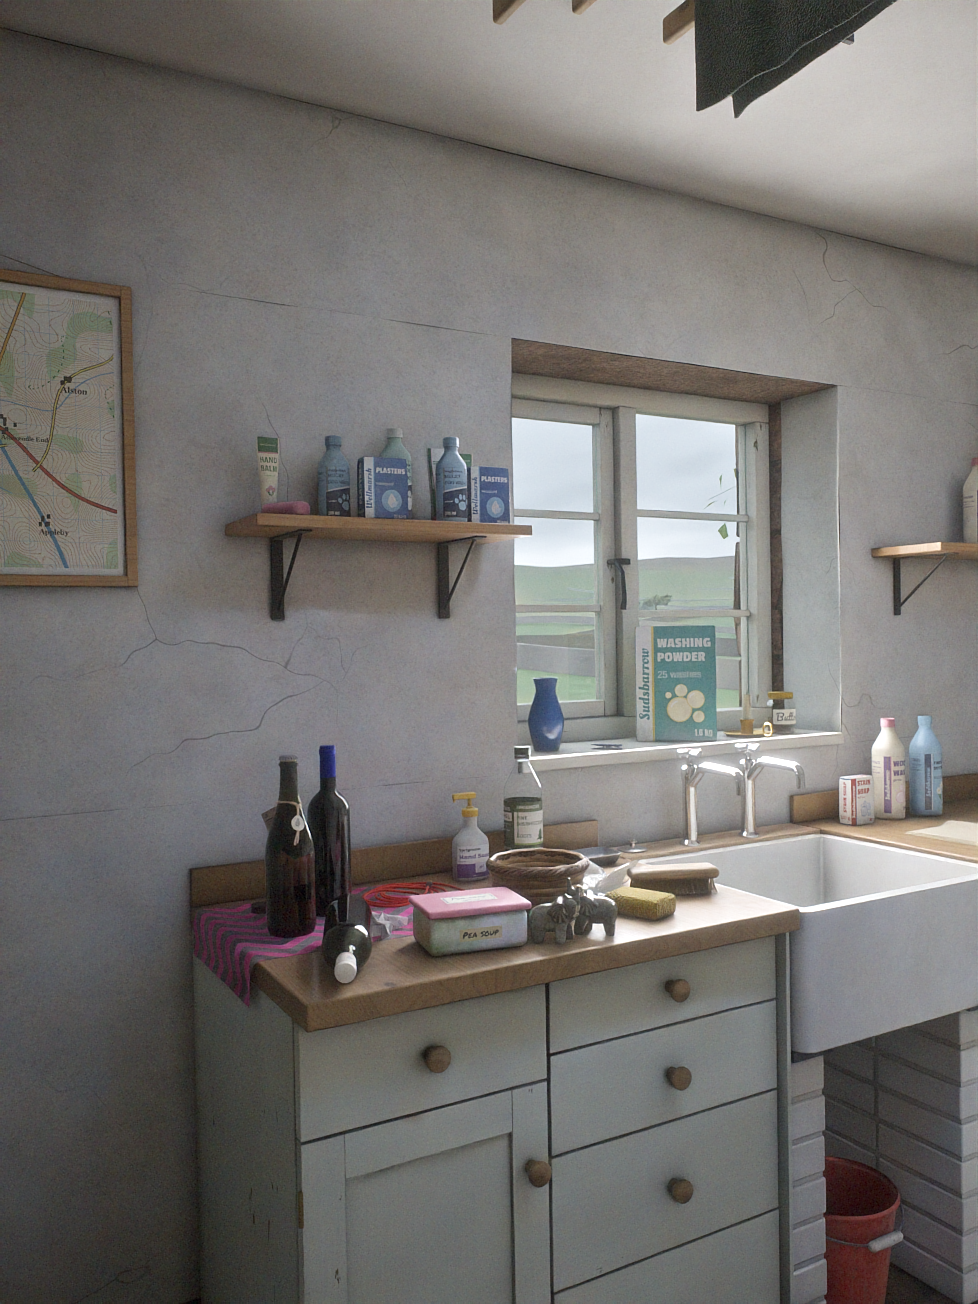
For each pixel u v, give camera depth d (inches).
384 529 76.52
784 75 43.31
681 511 114.27
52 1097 73.03
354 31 72.24
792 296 107.21
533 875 69.36
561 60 76.33
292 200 81.26
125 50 74.06
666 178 96.39
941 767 109.43
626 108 83.45
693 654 103.86
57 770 73.17
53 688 72.96
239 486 79.32
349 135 83.48
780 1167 75.82
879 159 93.27
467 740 88.96
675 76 78.80
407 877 85.53
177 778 77.11
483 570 89.79
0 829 71.38
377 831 84.98
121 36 72.34
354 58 75.59
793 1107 76.40
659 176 95.94
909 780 110.80
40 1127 72.65
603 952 65.56
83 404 73.47
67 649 73.39
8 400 71.12
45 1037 72.83
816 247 108.86
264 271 80.16
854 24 40.18
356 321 83.76
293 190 81.29
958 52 76.21
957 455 120.18
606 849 91.29
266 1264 63.70
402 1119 61.03
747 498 119.19
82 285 73.02
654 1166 70.14
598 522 109.32
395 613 85.69
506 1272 64.90
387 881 84.24
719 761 102.79
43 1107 72.73
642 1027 69.57
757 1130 74.67
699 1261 72.11
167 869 76.82
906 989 79.49
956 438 120.11
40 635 72.51
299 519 73.33
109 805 74.87
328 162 82.66
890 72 78.77
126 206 75.16
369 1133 60.01
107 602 74.64
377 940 67.65
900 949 79.06
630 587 109.49
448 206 87.83
